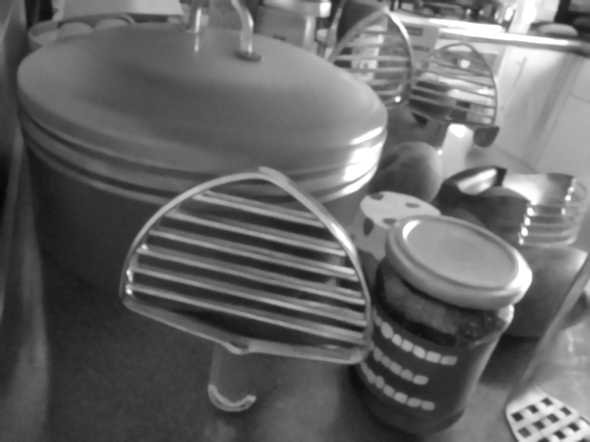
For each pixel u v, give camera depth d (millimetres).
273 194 299
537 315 332
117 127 278
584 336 378
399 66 783
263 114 301
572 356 357
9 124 460
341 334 243
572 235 500
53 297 326
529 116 2135
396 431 279
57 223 334
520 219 467
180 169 279
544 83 2066
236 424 267
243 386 266
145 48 341
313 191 313
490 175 561
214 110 293
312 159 301
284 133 295
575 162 2071
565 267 348
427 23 767
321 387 297
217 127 285
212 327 257
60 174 310
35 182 343
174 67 317
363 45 542
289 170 296
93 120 281
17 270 343
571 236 498
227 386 265
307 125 308
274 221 313
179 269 317
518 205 464
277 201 306
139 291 250
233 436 261
